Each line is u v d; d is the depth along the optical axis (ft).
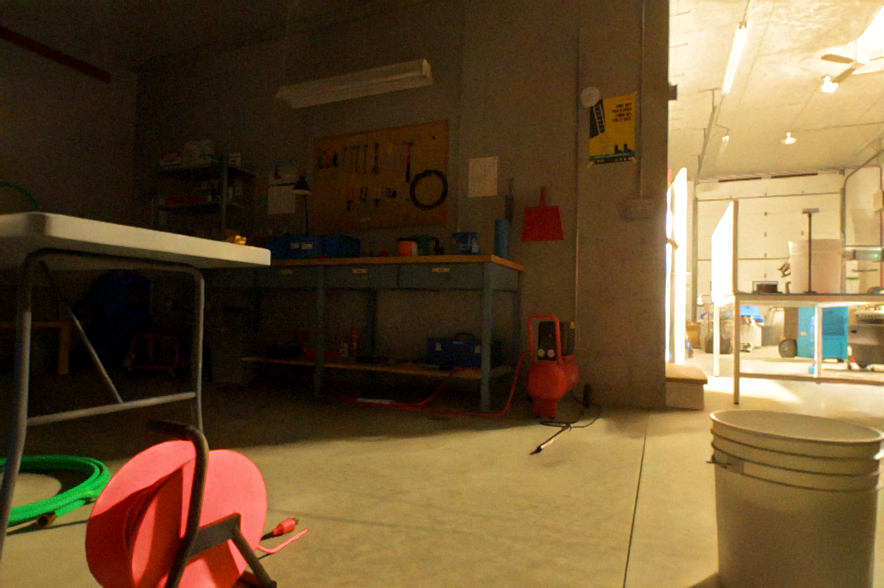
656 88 10.553
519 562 3.851
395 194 12.764
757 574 3.277
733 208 11.124
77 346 15.519
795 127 37.663
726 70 29.122
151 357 13.753
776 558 3.193
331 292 13.687
